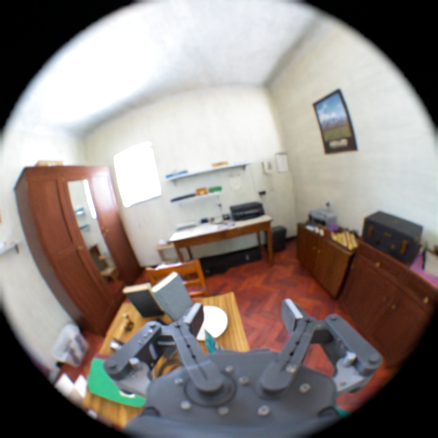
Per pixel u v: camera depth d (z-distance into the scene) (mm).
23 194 363
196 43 618
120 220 1969
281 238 2130
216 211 2199
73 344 484
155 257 2349
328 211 1389
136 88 1104
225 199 2157
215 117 1780
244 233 1680
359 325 527
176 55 748
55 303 670
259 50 758
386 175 531
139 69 778
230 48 746
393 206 518
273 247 2169
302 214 2081
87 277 1033
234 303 614
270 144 1953
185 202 2123
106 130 1618
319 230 1219
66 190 902
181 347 52
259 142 1937
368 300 517
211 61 966
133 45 389
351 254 791
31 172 394
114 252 1657
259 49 739
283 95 1443
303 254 1580
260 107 1755
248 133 1886
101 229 1476
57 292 666
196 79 1313
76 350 470
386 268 409
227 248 2392
